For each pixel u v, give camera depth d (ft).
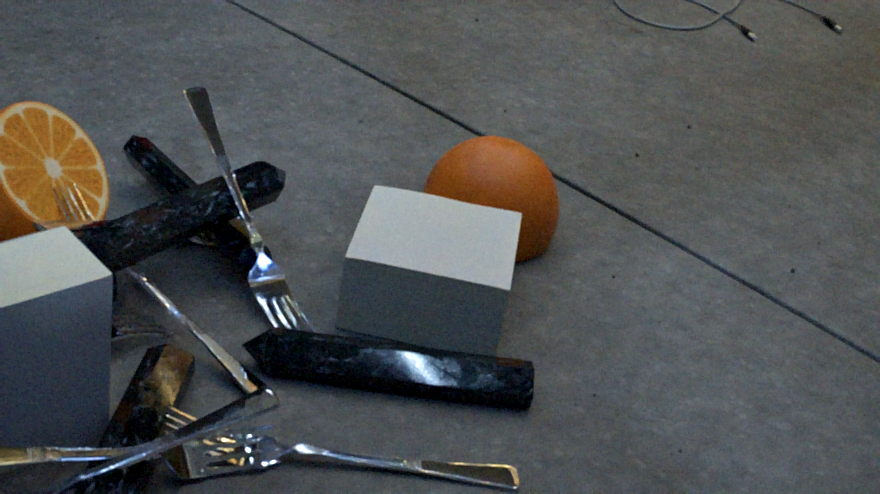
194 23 3.778
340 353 2.279
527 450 2.224
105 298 1.896
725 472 2.261
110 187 2.789
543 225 2.797
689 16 4.783
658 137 3.619
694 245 3.051
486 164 2.762
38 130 2.402
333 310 2.513
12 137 2.333
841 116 4.114
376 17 4.097
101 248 2.251
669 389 2.474
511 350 2.500
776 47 4.660
